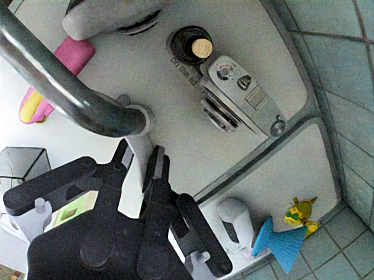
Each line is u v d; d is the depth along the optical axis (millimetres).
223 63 171
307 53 248
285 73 272
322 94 288
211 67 171
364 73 164
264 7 219
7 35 59
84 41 186
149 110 139
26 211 76
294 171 380
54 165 281
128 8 142
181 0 205
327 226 508
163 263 80
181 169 324
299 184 406
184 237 119
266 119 207
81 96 80
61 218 278
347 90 216
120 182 114
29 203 75
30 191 79
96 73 231
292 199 428
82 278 64
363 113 209
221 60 169
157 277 73
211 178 345
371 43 130
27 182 81
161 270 76
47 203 87
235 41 240
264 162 347
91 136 270
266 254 560
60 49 177
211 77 176
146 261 77
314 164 384
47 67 71
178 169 323
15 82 211
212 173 340
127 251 84
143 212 118
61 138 263
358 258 377
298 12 197
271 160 351
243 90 187
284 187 399
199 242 109
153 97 260
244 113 200
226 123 219
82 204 281
